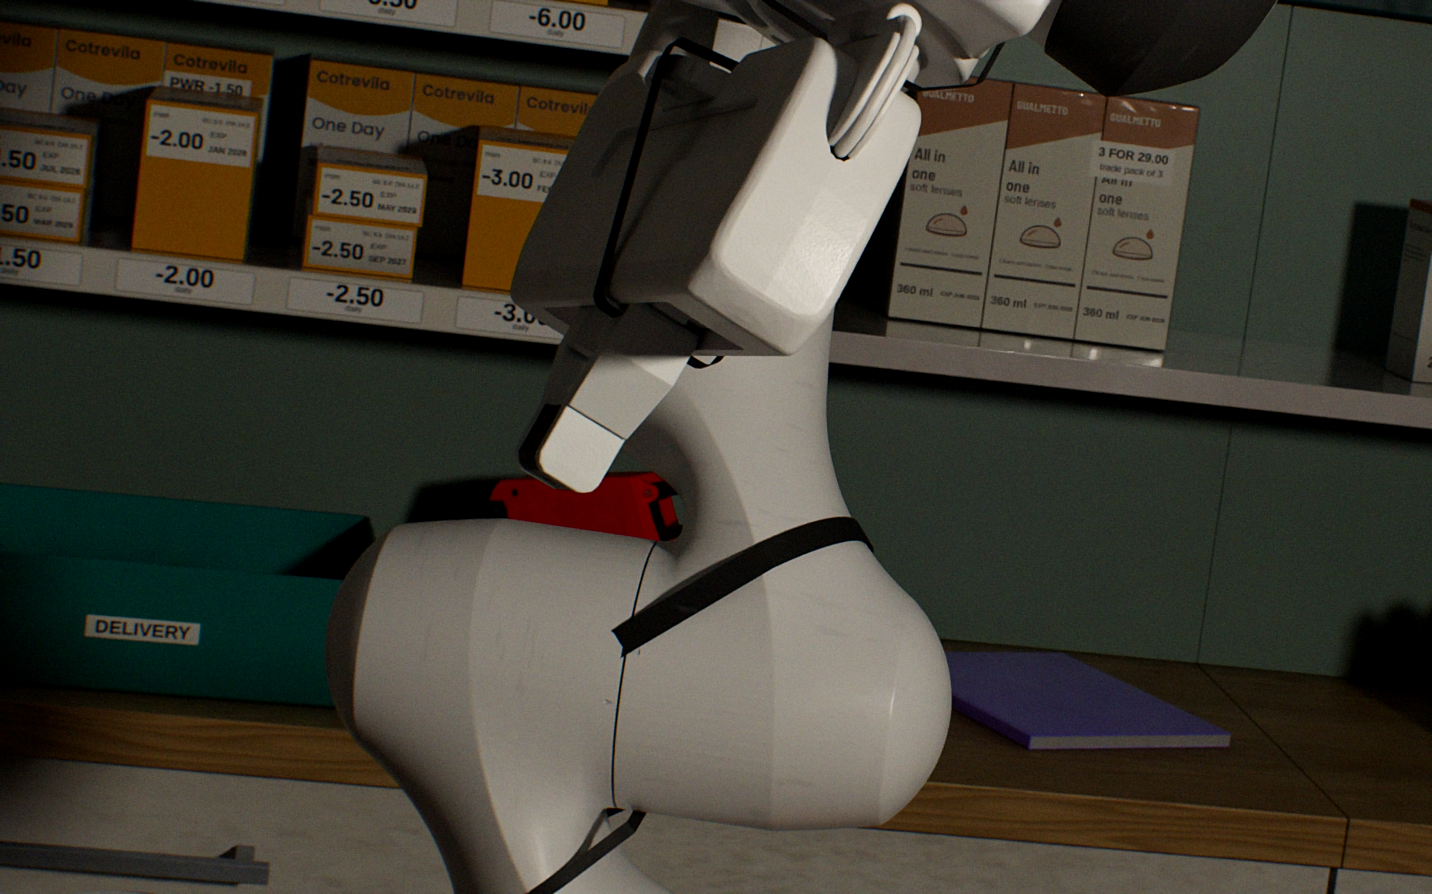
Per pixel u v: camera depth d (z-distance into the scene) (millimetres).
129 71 2439
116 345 2544
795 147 830
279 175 2546
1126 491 2696
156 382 2553
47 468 2549
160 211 2318
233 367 2561
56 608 2173
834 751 1371
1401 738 2564
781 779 1374
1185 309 2682
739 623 1373
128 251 2301
